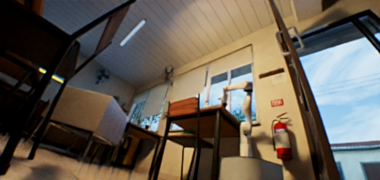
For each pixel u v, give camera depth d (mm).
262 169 864
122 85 5177
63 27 3520
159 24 2994
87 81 4278
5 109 2510
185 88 3208
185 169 2118
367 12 1452
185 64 3906
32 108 325
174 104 1537
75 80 4020
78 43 495
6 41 508
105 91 4645
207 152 2028
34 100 331
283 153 1271
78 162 1129
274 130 1458
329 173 556
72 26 3443
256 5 2290
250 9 2369
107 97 1506
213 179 983
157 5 2639
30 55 567
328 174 557
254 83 2196
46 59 569
